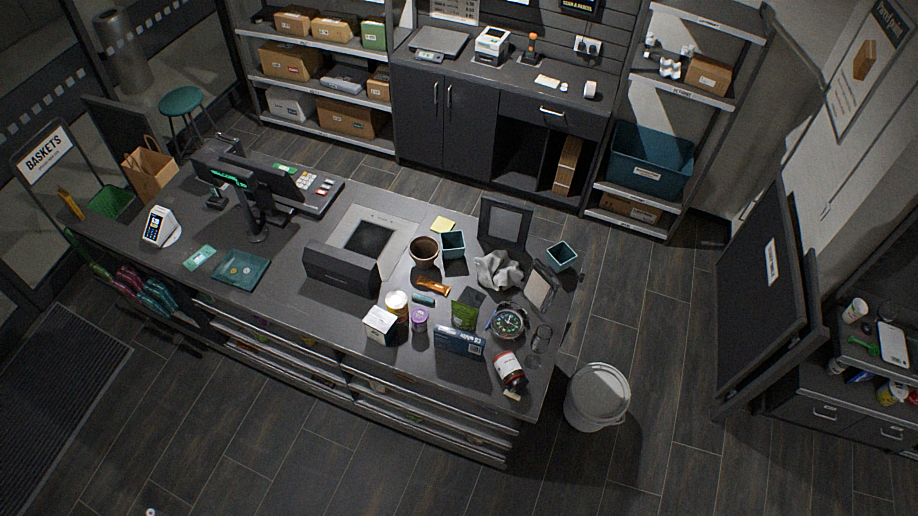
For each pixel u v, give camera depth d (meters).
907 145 1.367
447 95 2.860
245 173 1.614
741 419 2.444
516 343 1.686
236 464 2.223
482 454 2.092
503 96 2.724
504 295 1.802
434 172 3.487
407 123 3.146
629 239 3.188
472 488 2.225
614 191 2.979
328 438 2.339
